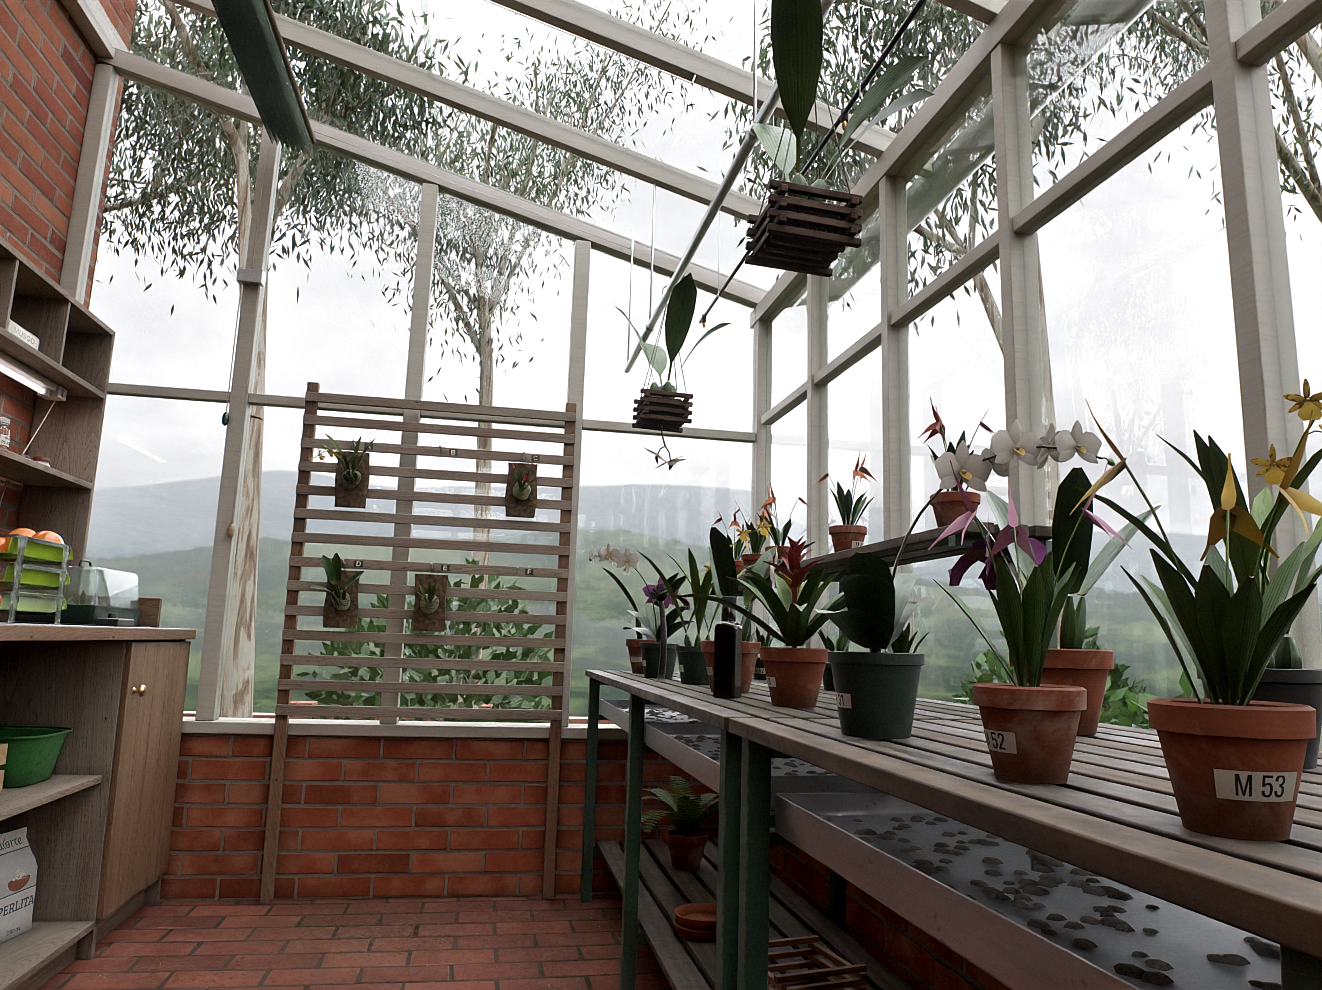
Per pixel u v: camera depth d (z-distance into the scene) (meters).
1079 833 0.539
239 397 3.123
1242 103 1.247
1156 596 0.616
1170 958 0.687
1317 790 0.727
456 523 3.155
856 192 2.625
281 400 3.159
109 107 3.208
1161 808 0.635
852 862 0.975
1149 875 0.478
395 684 3.031
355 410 3.211
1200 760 0.538
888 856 0.891
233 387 3.124
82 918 2.320
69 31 2.990
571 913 2.897
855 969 1.665
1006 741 0.747
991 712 0.759
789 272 3.208
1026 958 0.658
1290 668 0.898
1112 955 0.693
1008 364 1.788
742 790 1.269
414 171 3.379
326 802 2.980
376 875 2.981
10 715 2.357
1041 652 0.767
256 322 3.180
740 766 1.369
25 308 2.675
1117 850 0.504
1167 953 0.699
